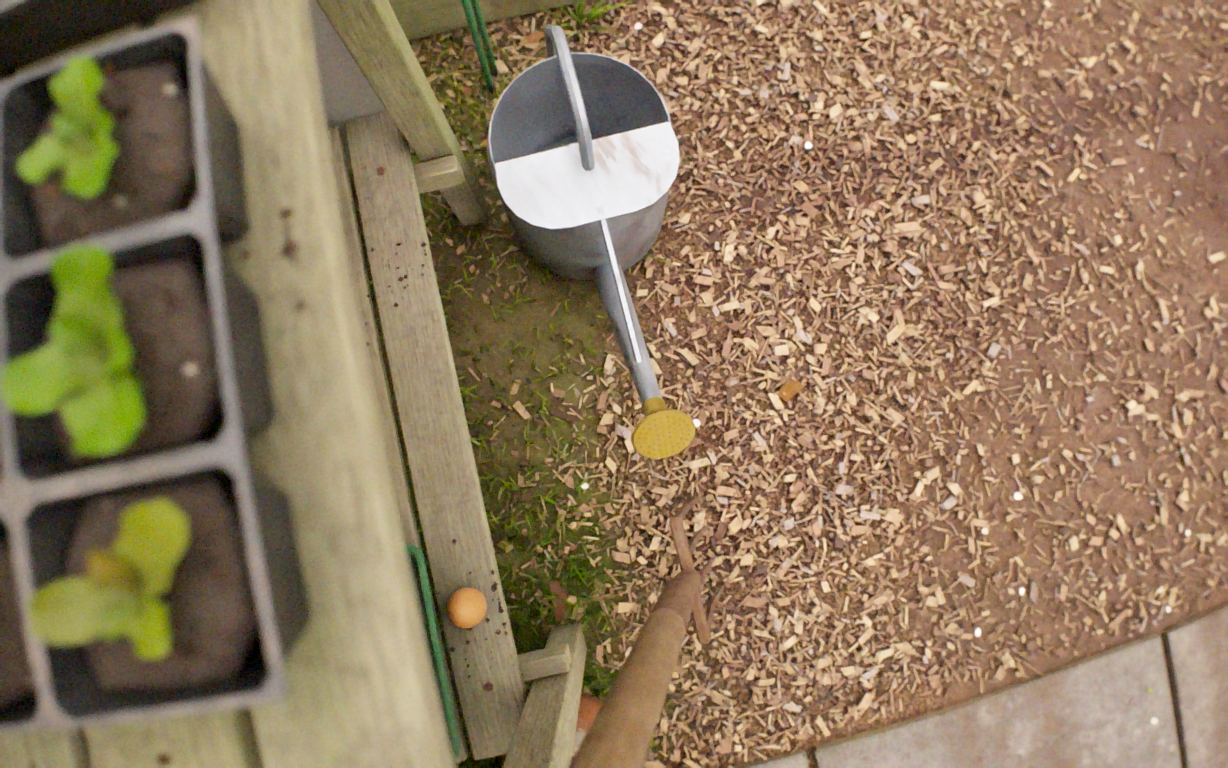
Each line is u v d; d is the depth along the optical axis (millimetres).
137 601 195
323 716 238
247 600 203
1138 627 988
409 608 251
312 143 268
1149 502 1018
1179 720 975
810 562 1016
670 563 1011
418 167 822
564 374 1047
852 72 1119
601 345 1054
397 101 687
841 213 1078
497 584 738
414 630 251
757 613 1005
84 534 206
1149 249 1079
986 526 1015
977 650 991
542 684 729
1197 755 960
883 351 1046
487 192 1085
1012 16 1134
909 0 1124
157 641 182
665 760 977
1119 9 1141
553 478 1018
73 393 209
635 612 1004
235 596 202
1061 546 1010
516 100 897
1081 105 1107
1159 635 1003
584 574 981
